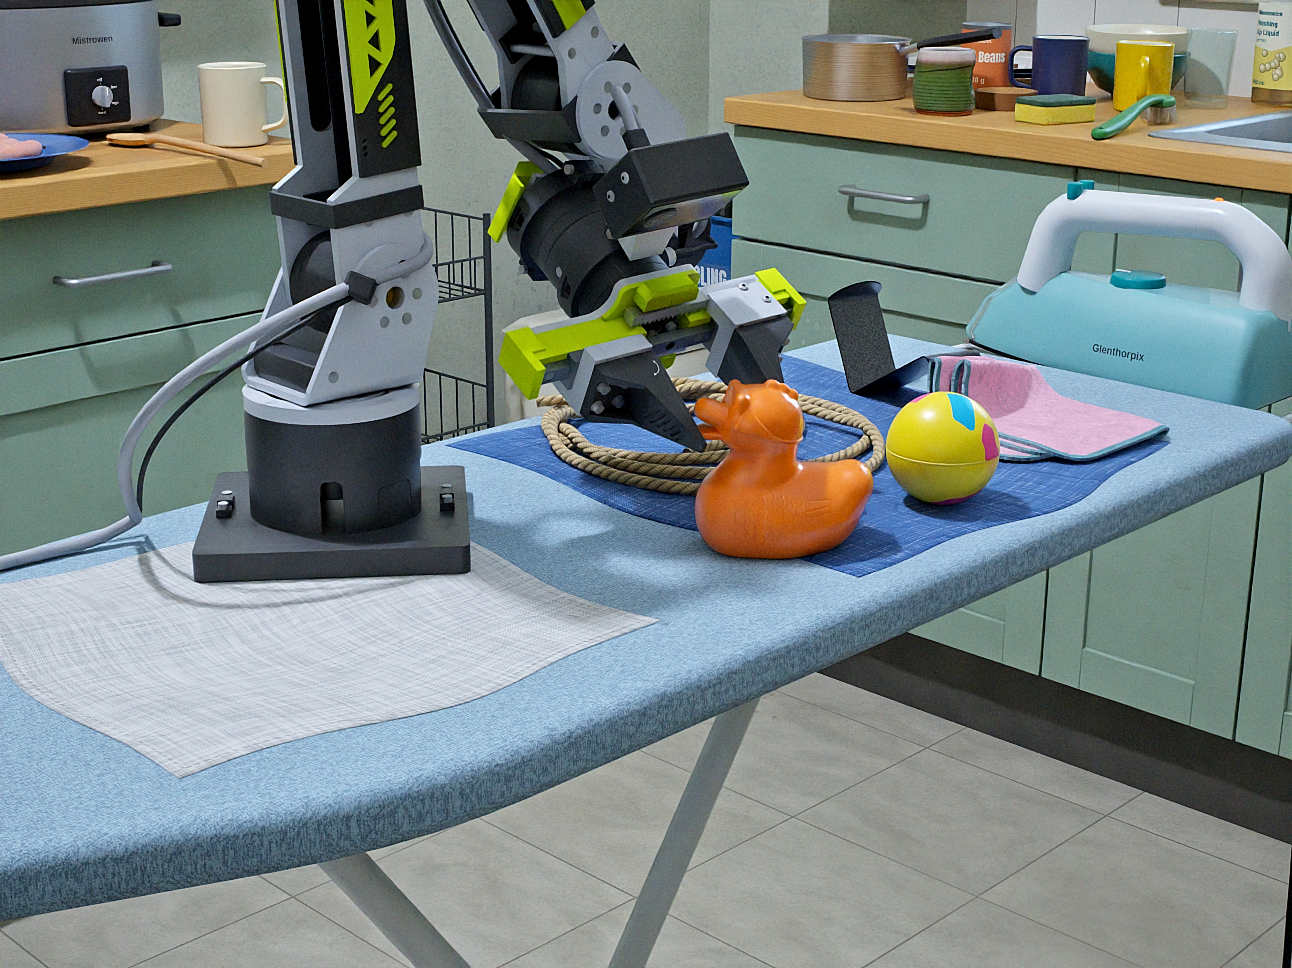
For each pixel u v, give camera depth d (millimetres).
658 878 1228
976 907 2369
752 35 3570
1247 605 2422
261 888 2407
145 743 791
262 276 2336
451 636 905
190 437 2322
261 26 2930
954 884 2424
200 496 2351
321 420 976
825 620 933
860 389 1320
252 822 735
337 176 1020
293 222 1008
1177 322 1355
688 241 1130
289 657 879
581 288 1056
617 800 2644
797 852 2504
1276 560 2376
